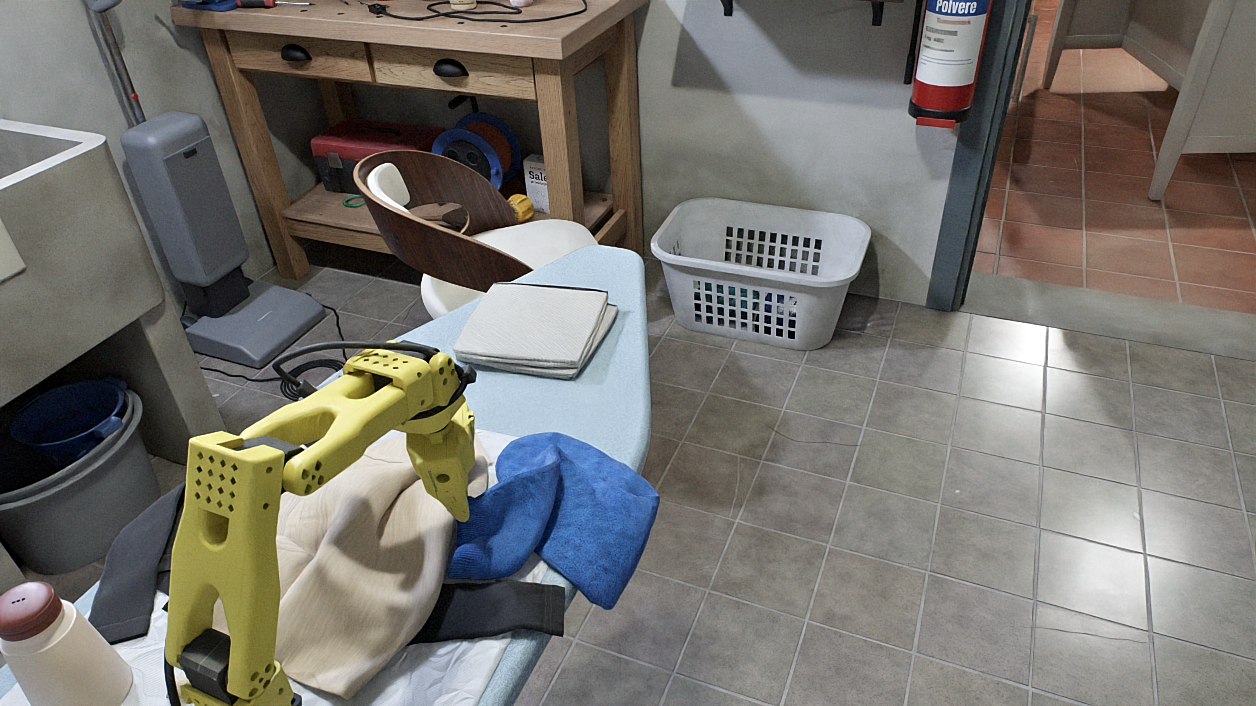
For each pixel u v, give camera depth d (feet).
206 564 1.543
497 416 2.853
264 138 8.551
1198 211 9.745
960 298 8.248
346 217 8.760
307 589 2.124
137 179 7.416
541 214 8.625
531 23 6.718
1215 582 5.648
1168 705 4.971
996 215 9.879
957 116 6.826
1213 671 5.133
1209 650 5.247
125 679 2.062
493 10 7.088
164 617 2.246
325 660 2.100
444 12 7.103
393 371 1.843
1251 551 5.847
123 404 6.479
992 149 7.358
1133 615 5.471
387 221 5.407
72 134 5.536
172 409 6.563
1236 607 5.486
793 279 7.298
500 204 6.848
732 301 8.323
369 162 5.889
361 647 2.117
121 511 6.244
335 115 9.557
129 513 6.319
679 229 8.439
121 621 2.223
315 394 1.799
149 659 2.144
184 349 6.441
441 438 2.092
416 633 2.140
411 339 3.243
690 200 8.558
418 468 2.050
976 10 6.356
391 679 2.068
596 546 2.348
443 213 8.738
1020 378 7.455
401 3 7.410
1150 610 5.501
